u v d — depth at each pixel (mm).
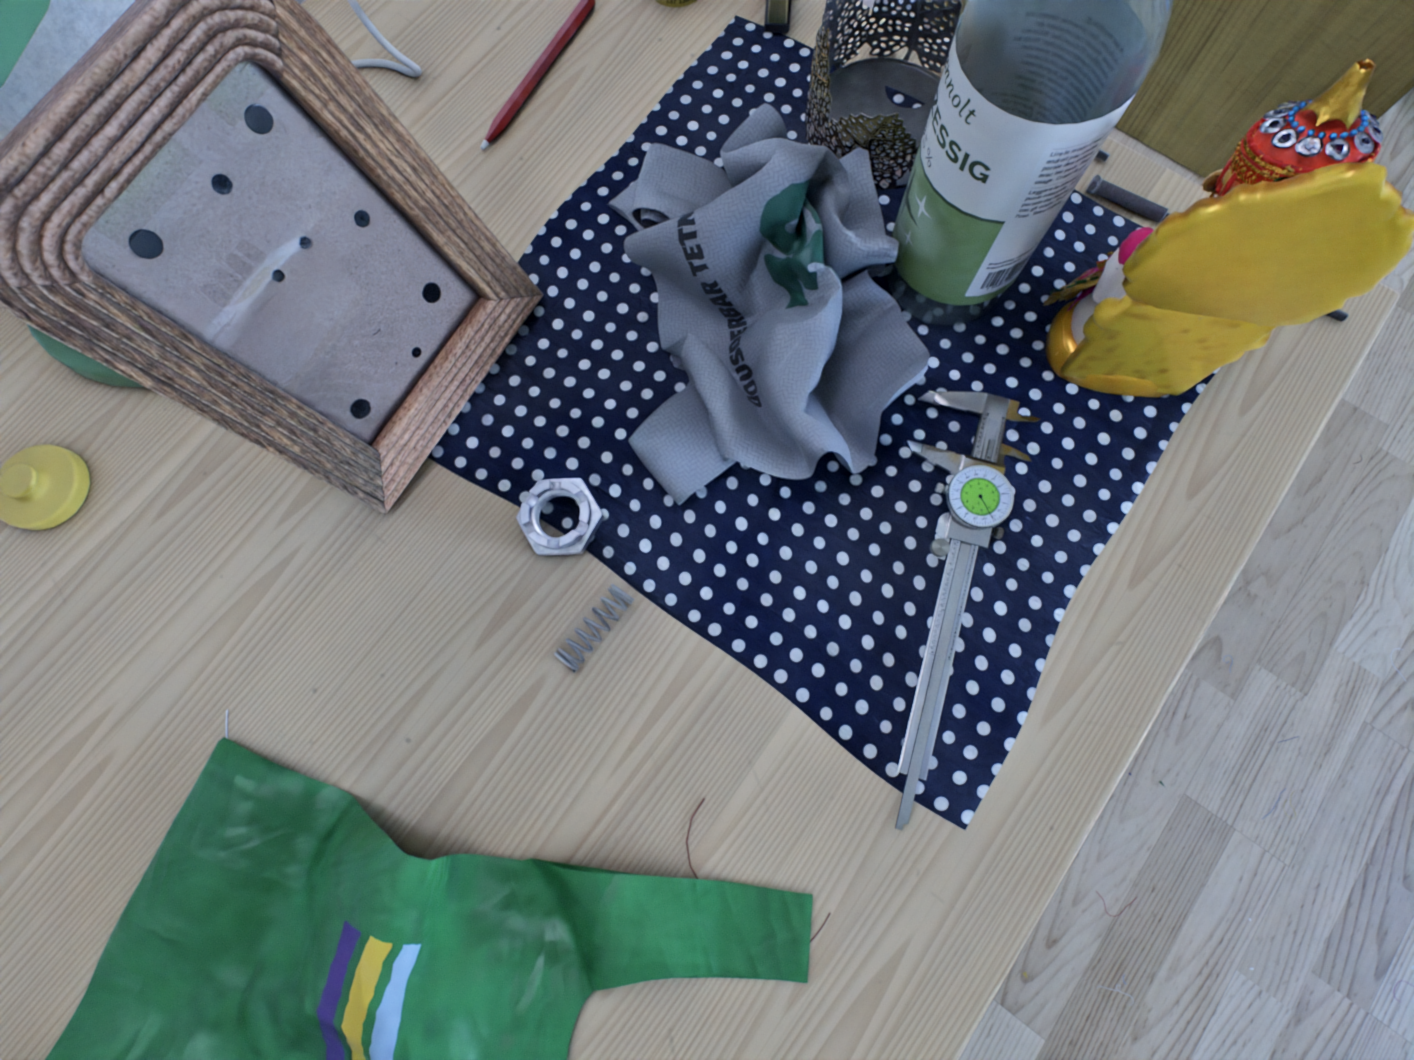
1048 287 478
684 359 443
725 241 417
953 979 379
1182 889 1192
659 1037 375
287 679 427
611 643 427
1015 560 433
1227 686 1271
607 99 526
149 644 434
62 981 390
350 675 426
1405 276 1461
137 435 469
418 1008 353
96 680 430
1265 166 303
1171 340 392
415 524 449
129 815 410
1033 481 445
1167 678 414
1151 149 1552
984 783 401
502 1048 365
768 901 387
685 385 467
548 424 462
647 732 414
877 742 408
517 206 505
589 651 415
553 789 407
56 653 434
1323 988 1151
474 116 525
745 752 410
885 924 386
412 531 448
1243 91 1343
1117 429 451
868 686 416
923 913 387
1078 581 428
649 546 440
